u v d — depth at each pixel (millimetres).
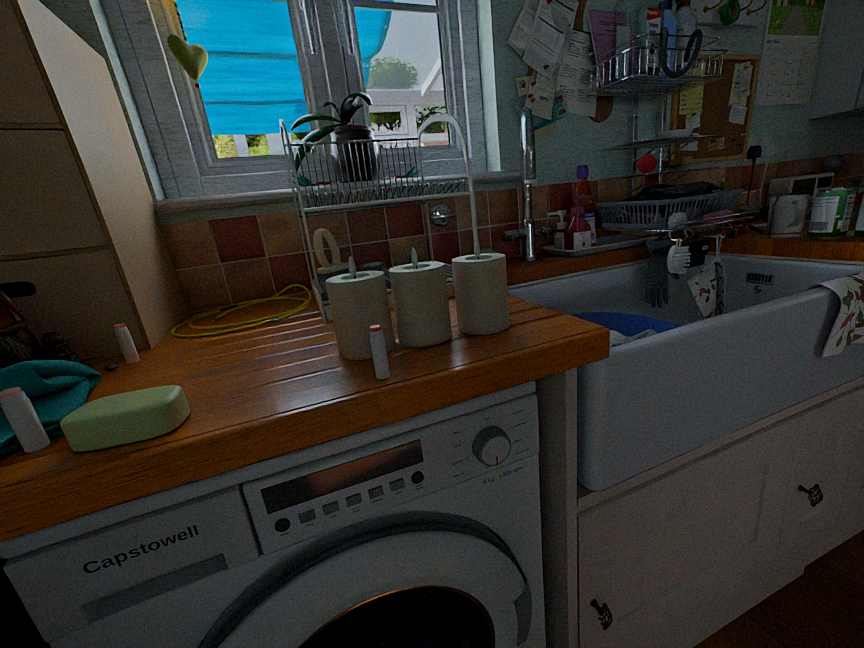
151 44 804
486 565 555
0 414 395
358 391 403
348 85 917
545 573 707
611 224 1144
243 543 449
